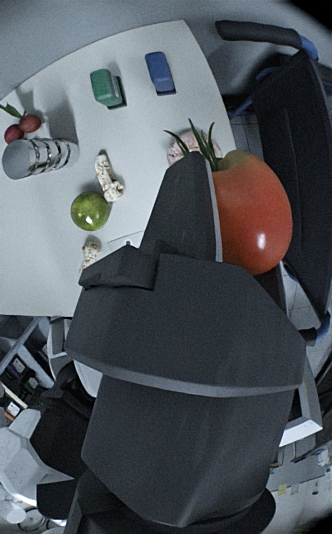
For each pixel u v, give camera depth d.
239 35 0.079
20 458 0.254
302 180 0.260
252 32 0.067
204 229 0.052
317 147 0.173
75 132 0.258
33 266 0.419
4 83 0.188
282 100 0.209
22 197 0.338
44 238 0.373
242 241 0.078
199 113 0.206
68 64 0.191
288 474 1.212
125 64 0.184
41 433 0.343
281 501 0.813
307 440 1.541
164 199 0.076
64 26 0.104
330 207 0.191
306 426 0.518
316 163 0.193
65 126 0.255
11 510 0.151
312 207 0.251
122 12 0.096
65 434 0.370
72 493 0.194
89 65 0.190
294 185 0.297
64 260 0.387
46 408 0.420
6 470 0.217
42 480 0.234
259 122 0.365
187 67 0.169
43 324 1.716
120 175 0.281
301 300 1.114
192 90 0.189
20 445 0.282
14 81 0.198
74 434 0.388
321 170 0.186
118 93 0.192
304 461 1.236
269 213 0.070
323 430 0.814
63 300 0.446
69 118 0.247
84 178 0.296
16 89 0.222
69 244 0.366
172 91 0.189
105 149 0.265
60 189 0.314
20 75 0.189
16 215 0.363
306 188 0.254
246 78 0.336
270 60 0.190
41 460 0.277
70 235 0.355
